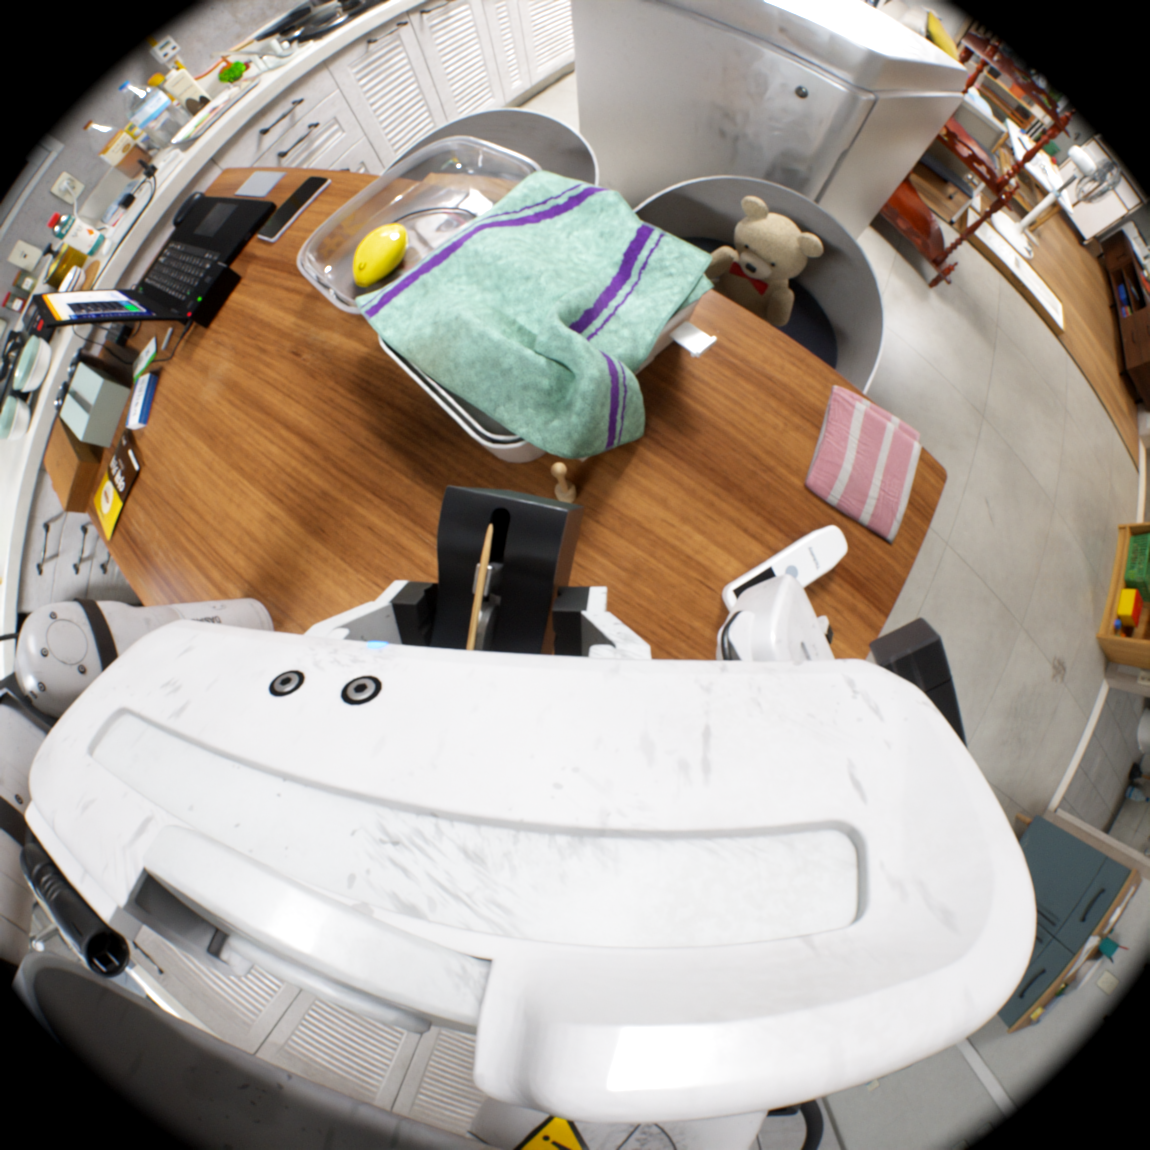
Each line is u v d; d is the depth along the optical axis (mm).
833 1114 730
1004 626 1096
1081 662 1057
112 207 395
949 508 1106
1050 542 1067
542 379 339
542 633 124
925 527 418
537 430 360
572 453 358
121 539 487
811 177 490
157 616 295
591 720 65
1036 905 679
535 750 60
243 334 463
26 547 503
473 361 354
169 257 455
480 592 105
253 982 804
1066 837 734
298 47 352
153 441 478
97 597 823
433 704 69
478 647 114
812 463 424
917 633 144
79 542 696
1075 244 911
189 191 462
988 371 1070
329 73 471
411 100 759
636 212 581
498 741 62
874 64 195
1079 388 1012
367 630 113
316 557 460
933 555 1115
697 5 243
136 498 482
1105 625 1005
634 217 349
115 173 335
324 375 455
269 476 463
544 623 123
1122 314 795
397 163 603
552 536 110
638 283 358
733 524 433
